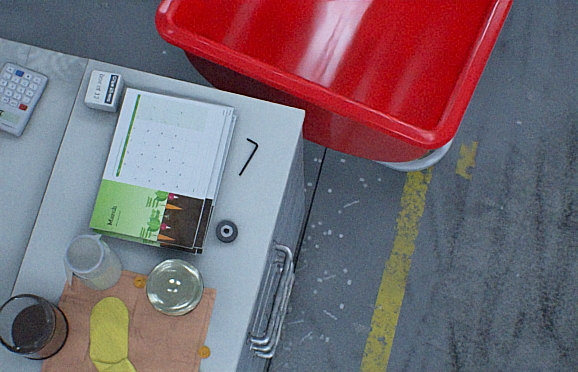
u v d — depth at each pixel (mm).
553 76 3147
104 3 3237
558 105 3123
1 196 2253
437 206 3050
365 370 2932
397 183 3071
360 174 3080
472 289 2986
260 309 2325
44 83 2305
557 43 3174
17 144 2282
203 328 2070
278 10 2689
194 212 2101
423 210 3048
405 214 3045
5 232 2232
